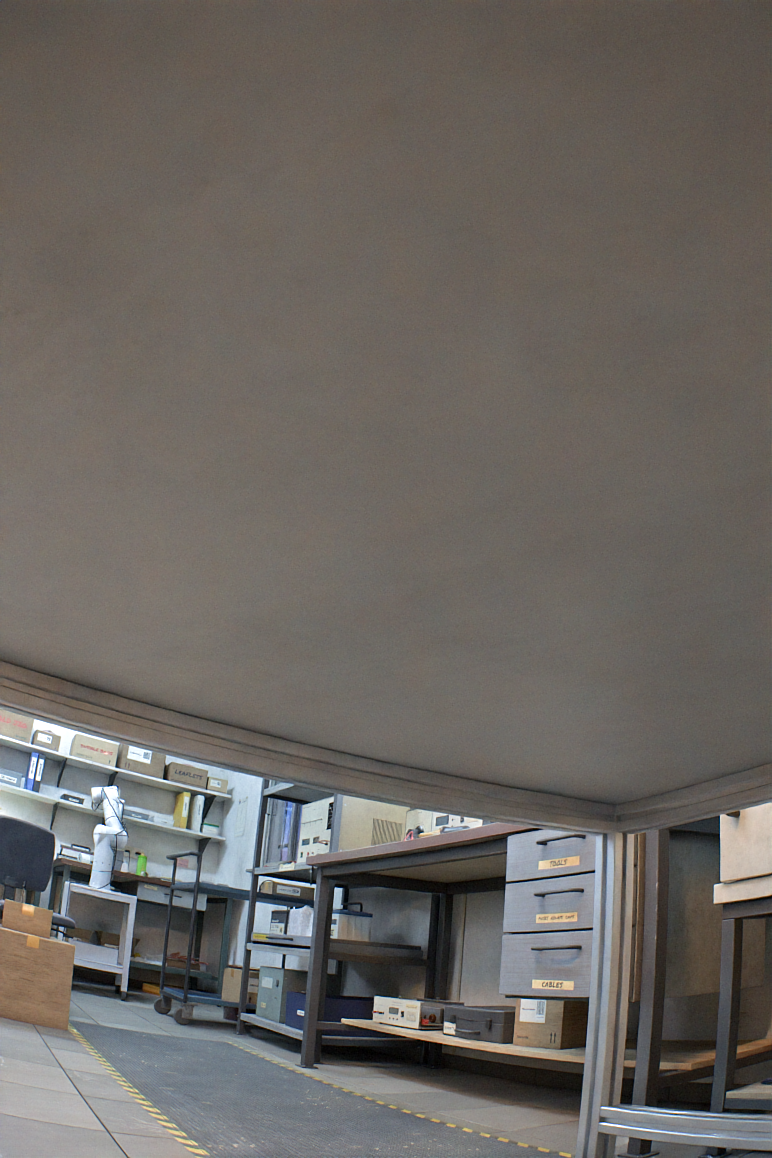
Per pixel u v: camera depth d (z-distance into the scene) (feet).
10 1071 5.017
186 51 0.801
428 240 1.074
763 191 0.912
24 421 1.502
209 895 17.537
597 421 1.400
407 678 2.599
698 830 5.706
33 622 2.462
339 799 10.841
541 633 2.219
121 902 15.398
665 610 2.042
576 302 1.153
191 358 1.327
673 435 1.410
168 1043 8.816
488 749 3.281
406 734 3.160
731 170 0.893
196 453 1.578
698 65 0.761
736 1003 4.529
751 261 1.026
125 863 17.243
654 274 1.082
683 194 0.944
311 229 1.068
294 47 0.800
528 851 6.478
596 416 1.388
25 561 2.068
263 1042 10.694
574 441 1.458
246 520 1.797
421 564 1.919
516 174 0.956
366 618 2.212
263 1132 4.833
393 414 1.434
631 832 4.117
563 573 1.906
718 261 1.039
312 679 2.676
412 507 1.702
